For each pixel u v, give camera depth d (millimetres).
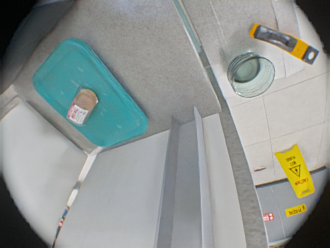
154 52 369
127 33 346
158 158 457
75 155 627
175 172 371
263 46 375
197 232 252
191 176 346
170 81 414
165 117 498
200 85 412
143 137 574
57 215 450
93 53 367
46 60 370
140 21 327
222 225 246
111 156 607
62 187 514
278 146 1770
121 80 429
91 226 389
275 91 1325
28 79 457
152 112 491
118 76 421
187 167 370
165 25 327
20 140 445
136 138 582
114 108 471
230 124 405
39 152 492
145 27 334
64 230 425
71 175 570
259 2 312
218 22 353
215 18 348
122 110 472
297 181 1532
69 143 625
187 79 405
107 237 339
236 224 236
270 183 2286
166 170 336
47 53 394
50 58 366
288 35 317
